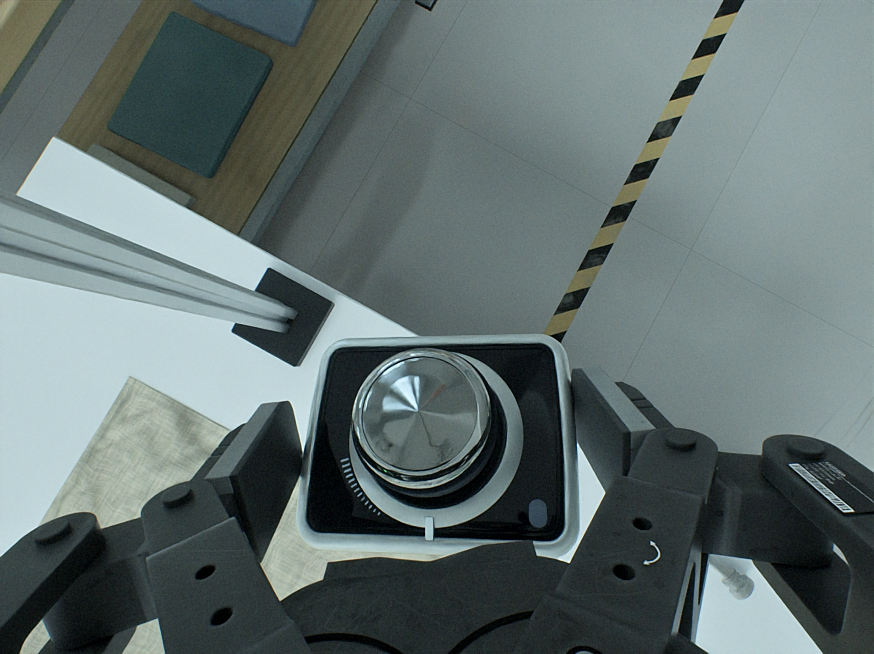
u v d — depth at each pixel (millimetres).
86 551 81
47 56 1208
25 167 1187
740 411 1163
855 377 1172
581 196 1197
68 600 80
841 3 1241
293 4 1016
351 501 126
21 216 132
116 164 987
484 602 61
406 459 106
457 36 1224
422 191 1194
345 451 132
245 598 58
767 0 1240
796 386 1169
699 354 1172
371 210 1189
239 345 390
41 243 147
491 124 1208
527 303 1176
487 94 1214
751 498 81
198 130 994
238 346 390
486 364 137
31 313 390
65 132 1010
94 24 1216
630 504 67
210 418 386
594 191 1198
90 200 397
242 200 1004
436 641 57
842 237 1197
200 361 389
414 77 1215
